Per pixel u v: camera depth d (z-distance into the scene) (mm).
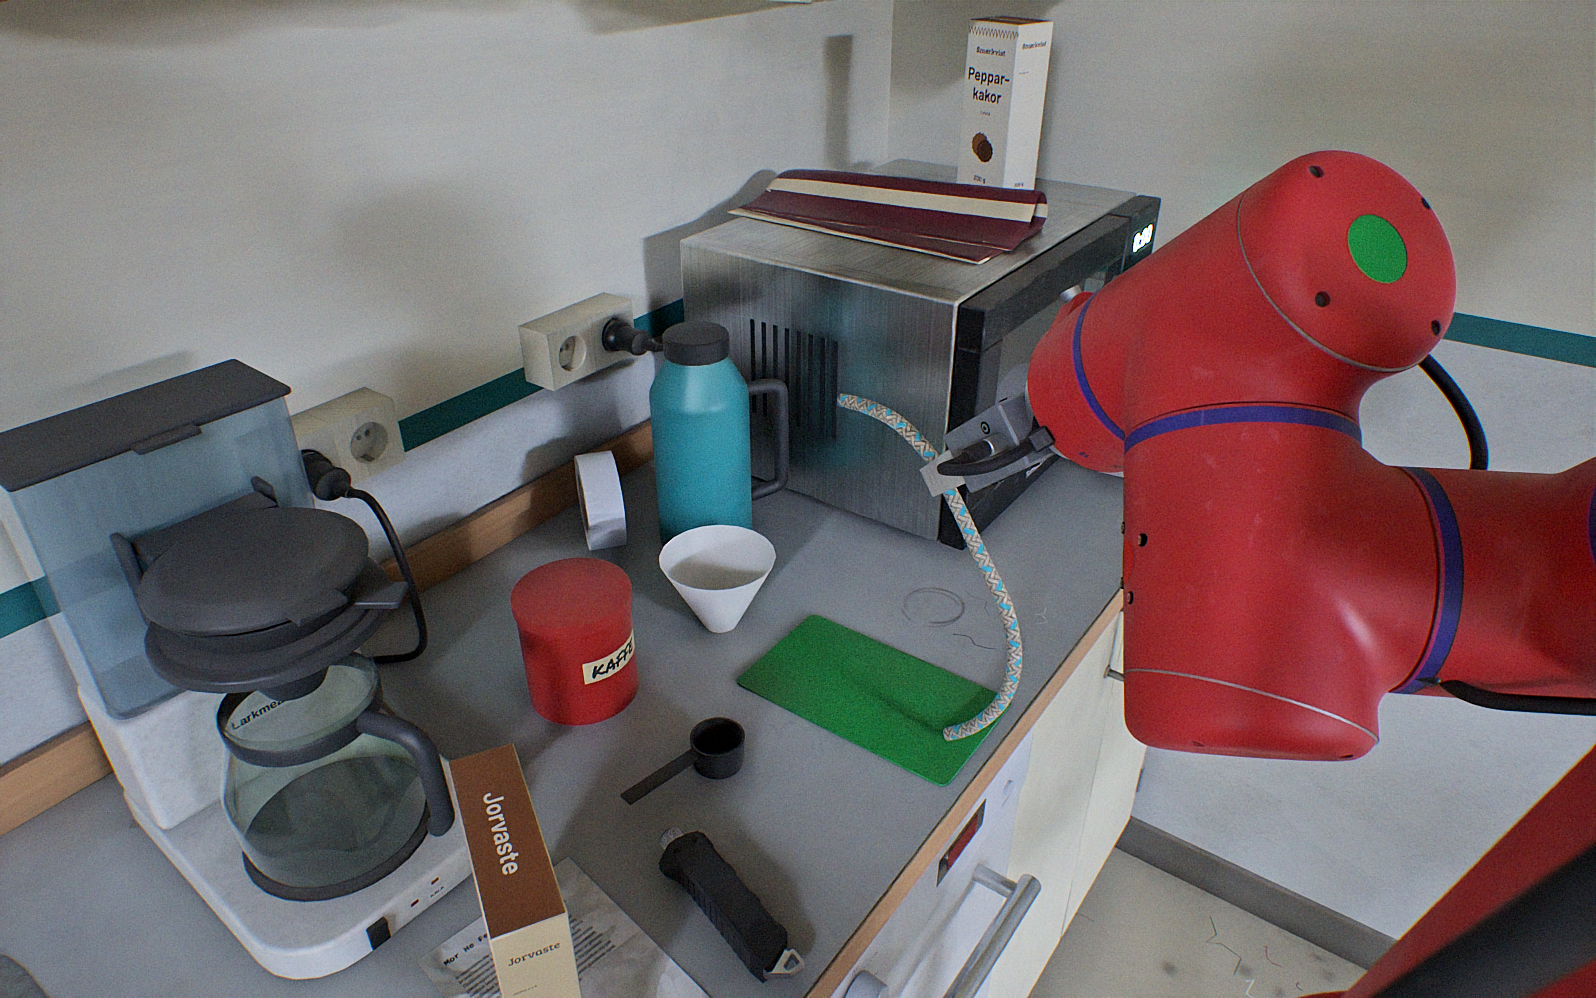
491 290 1061
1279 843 1692
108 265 768
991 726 897
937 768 855
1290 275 405
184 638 613
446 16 928
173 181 786
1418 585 408
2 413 741
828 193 1259
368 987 695
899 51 1514
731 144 1296
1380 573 410
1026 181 1268
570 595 888
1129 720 449
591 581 905
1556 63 1079
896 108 1555
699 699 936
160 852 795
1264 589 412
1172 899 1801
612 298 1173
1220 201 1335
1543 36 1077
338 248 911
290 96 838
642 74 1140
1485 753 1426
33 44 691
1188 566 430
